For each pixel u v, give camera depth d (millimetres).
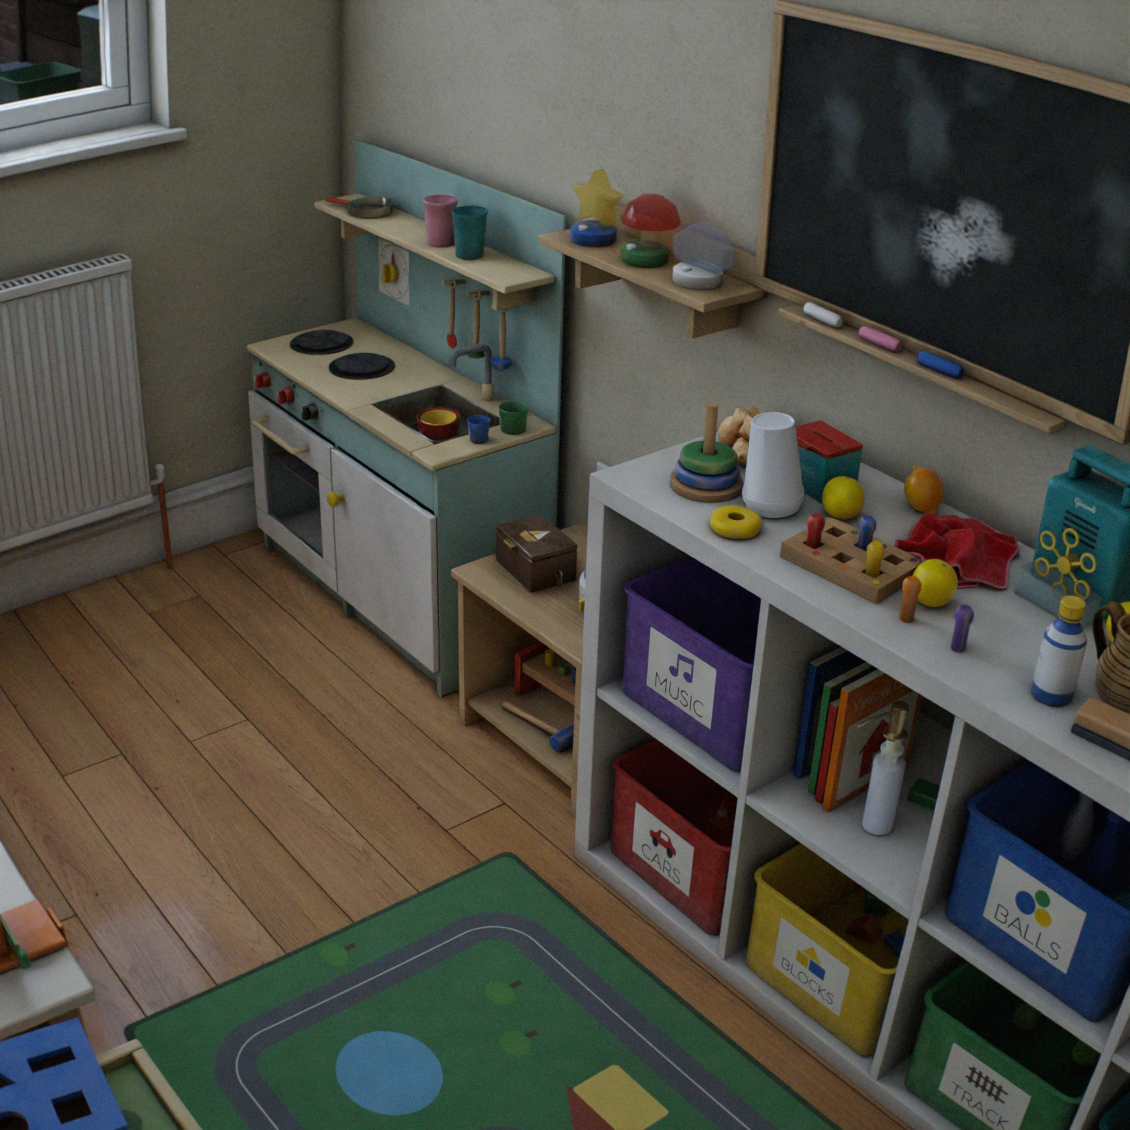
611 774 2543
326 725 2949
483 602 2858
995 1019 2234
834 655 2143
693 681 2243
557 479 3015
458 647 3027
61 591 3341
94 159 2971
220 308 3344
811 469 2196
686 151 2470
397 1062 2175
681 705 2285
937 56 1980
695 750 2279
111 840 2595
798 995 2253
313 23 3175
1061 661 1715
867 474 2294
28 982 1558
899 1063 2160
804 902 2400
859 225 2203
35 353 2979
